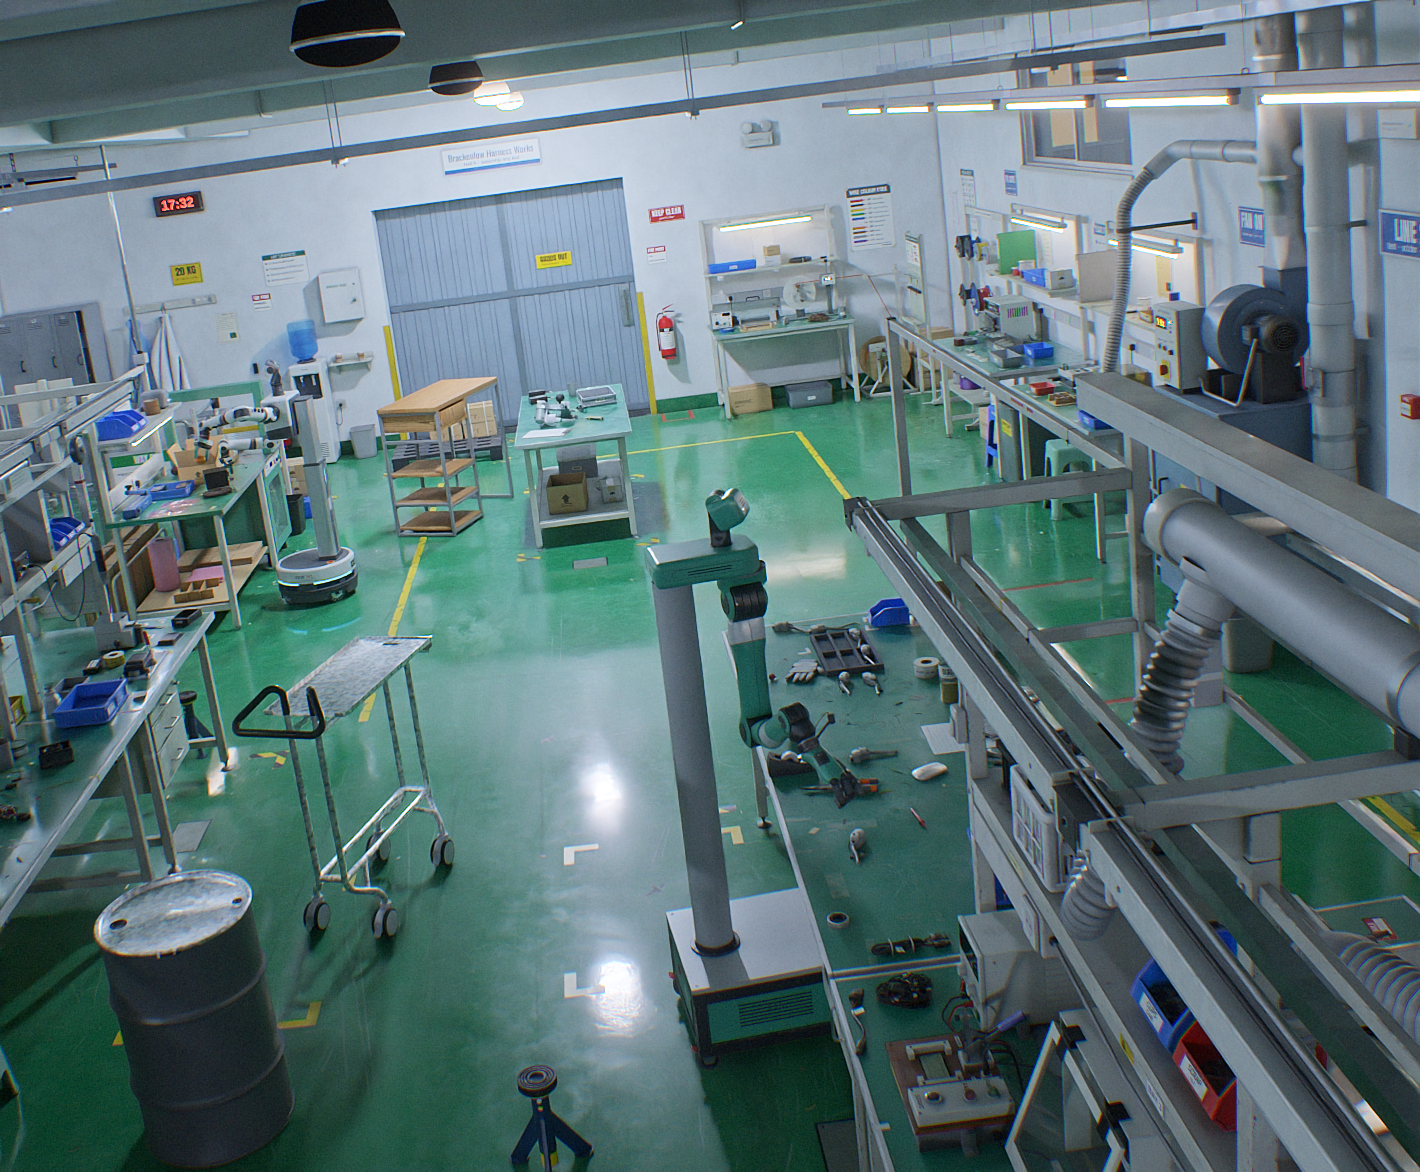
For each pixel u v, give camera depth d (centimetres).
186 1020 404.4
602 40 535.7
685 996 448.0
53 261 1357.8
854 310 1371.2
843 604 812.7
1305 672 641.7
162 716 609.7
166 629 670.4
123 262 986.7
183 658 631.8
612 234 1384.0
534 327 1401.7
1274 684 634.6
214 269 1360.3
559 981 488.6
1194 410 265.5
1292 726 593.2
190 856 613.7
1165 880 151.7
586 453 1102.2
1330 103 602.1
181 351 1375.9
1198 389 701.4
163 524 1214.0
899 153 1341.8
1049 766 183.1
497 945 515.8
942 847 389.7
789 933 445.9
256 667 837.8
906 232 1356.6
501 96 862.4
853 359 1305.7
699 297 1368.1
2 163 1112.9
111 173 1341.6
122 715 568.3
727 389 1310.7
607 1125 412.9
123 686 583.7
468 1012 477.4
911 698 487.6
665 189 1347.6
